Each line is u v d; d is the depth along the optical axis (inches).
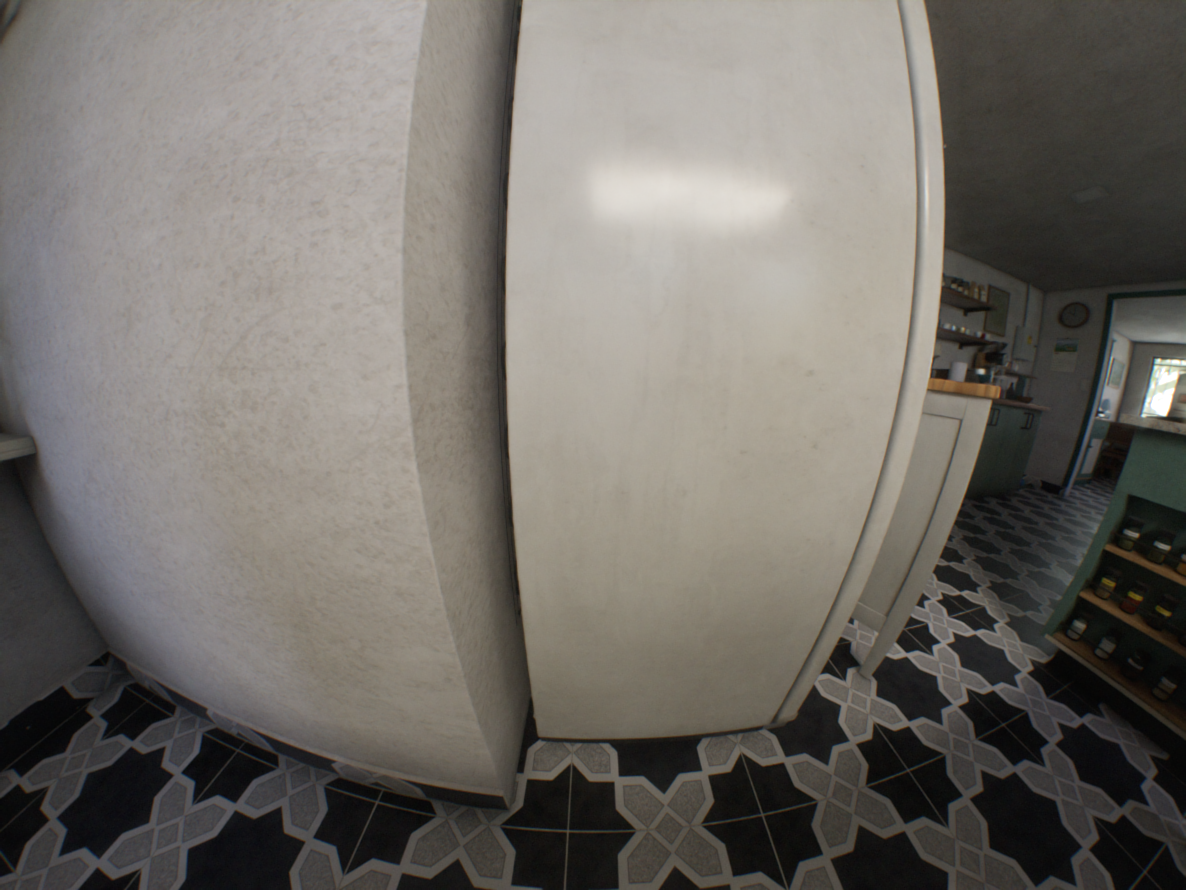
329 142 6.46
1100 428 69.66
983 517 59.95
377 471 9.32
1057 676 17.95
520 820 16.16
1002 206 42.46
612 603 16.69
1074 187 26.98
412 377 8.87
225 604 11.52
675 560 15.92
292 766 15.90
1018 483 68.97
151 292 7.25
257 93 5.65
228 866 7.88
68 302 6.84
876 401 13.62
